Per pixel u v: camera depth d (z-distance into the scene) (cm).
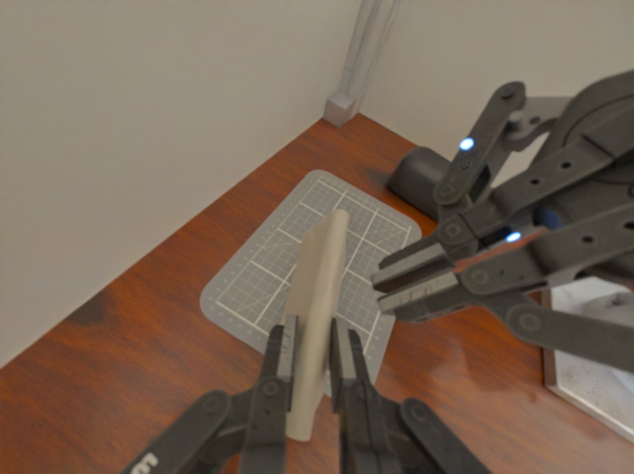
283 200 30.4
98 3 11.1
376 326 24.3
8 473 14.4
